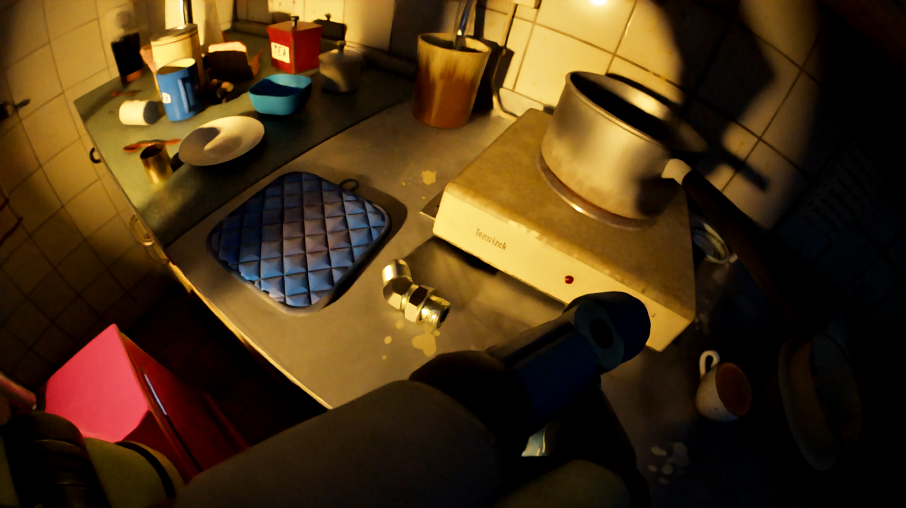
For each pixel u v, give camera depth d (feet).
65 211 1.712
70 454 0.404
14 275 1.186
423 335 0.934
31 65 0.856
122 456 0.701
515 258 1.070
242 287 0.898
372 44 2.233
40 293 1.533
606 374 0.948
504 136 1.357
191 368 2.903
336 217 1.129
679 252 1.073
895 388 1.004
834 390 0.735
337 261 1.005
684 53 1.366
